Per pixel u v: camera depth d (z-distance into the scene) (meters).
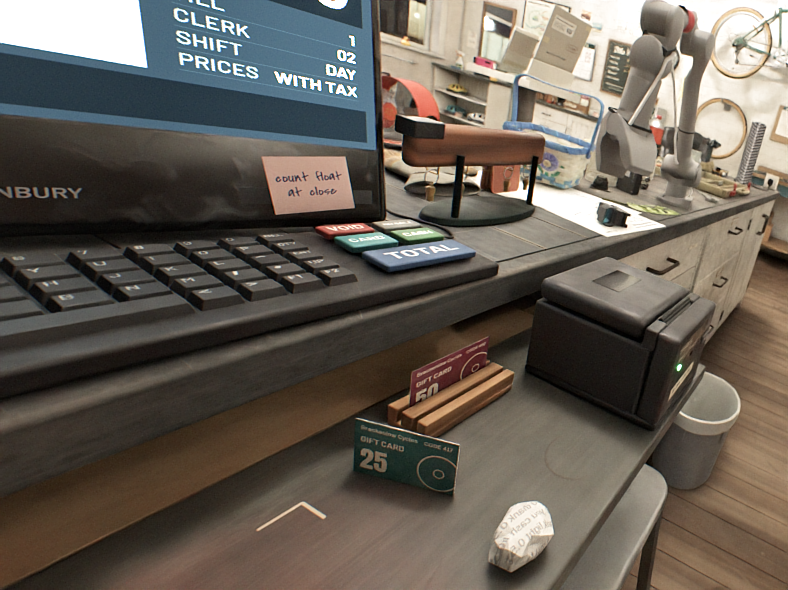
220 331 0.261
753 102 4.334
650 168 0.782
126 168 0.323
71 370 0.213
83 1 0.294
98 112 0.307
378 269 0.374
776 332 2.632
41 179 0.293
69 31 0.292
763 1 4.126
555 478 0.376
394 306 0.359
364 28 0.431
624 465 0.412
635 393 0.456
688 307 0.523
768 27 3.807
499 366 0.461
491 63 1.411
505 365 0.500
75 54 0.295
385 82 3.853
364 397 0.398
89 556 0.240
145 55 0.320
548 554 0.313
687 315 0.495
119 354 0.226
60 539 0.243
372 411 0.386
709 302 0.553
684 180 1.159
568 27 1.395
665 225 0.918
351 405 0.386
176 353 0.247
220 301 0.273
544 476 0.374
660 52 0.739
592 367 0.466
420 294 0.387
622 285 0.507
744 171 2.136
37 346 0.212
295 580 0.257
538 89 1.396
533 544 0.295
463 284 0.427
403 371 0.444
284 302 0.296
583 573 0.449
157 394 0.235
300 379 0.304
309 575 0.261
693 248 1.263
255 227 0.393
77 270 0.268
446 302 0.408
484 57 5.136
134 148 0.324
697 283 1.434
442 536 0.304
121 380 0.226
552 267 0.557
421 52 4.776
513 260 0.516
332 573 0.265
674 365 0.443
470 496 0.338
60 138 0.297
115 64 0.310
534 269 0.522
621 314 0.445
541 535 0.298
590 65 4.756
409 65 4.731
